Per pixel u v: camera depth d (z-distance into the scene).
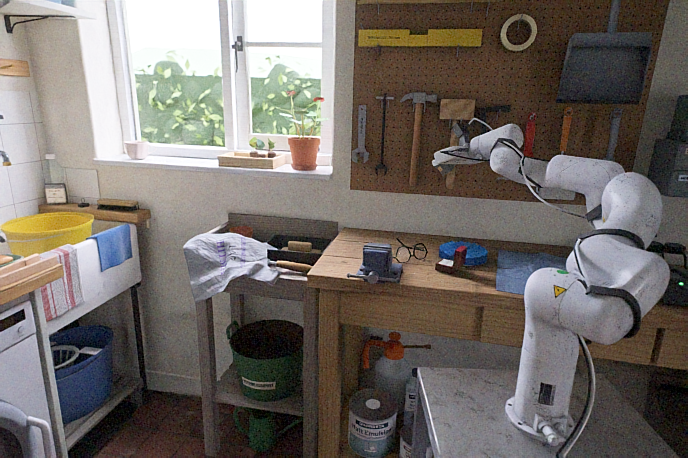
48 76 1.857
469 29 1.442
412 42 1.485
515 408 0.899
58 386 1.696
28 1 1.463
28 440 1.227
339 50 1.595
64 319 1.542
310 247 1.688
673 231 1.531
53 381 1.341
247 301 1.954
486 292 1.189
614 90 1.387
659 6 1.353
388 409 1.545
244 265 1.511
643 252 0.782
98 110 1.902
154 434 1.900
